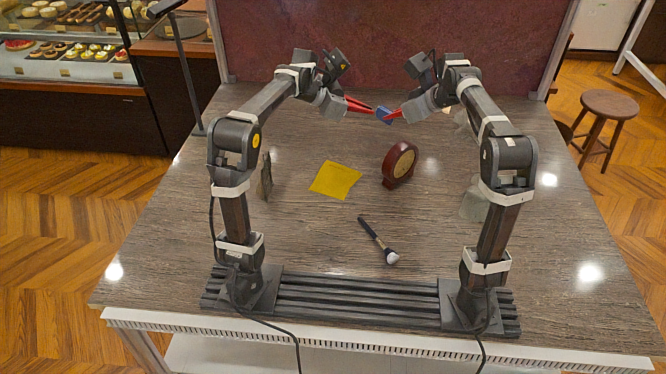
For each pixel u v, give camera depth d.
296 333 0.958
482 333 0.924
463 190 1.312
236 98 1.712
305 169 1.383
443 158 1.430
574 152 2.656
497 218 0.758
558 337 0.951
